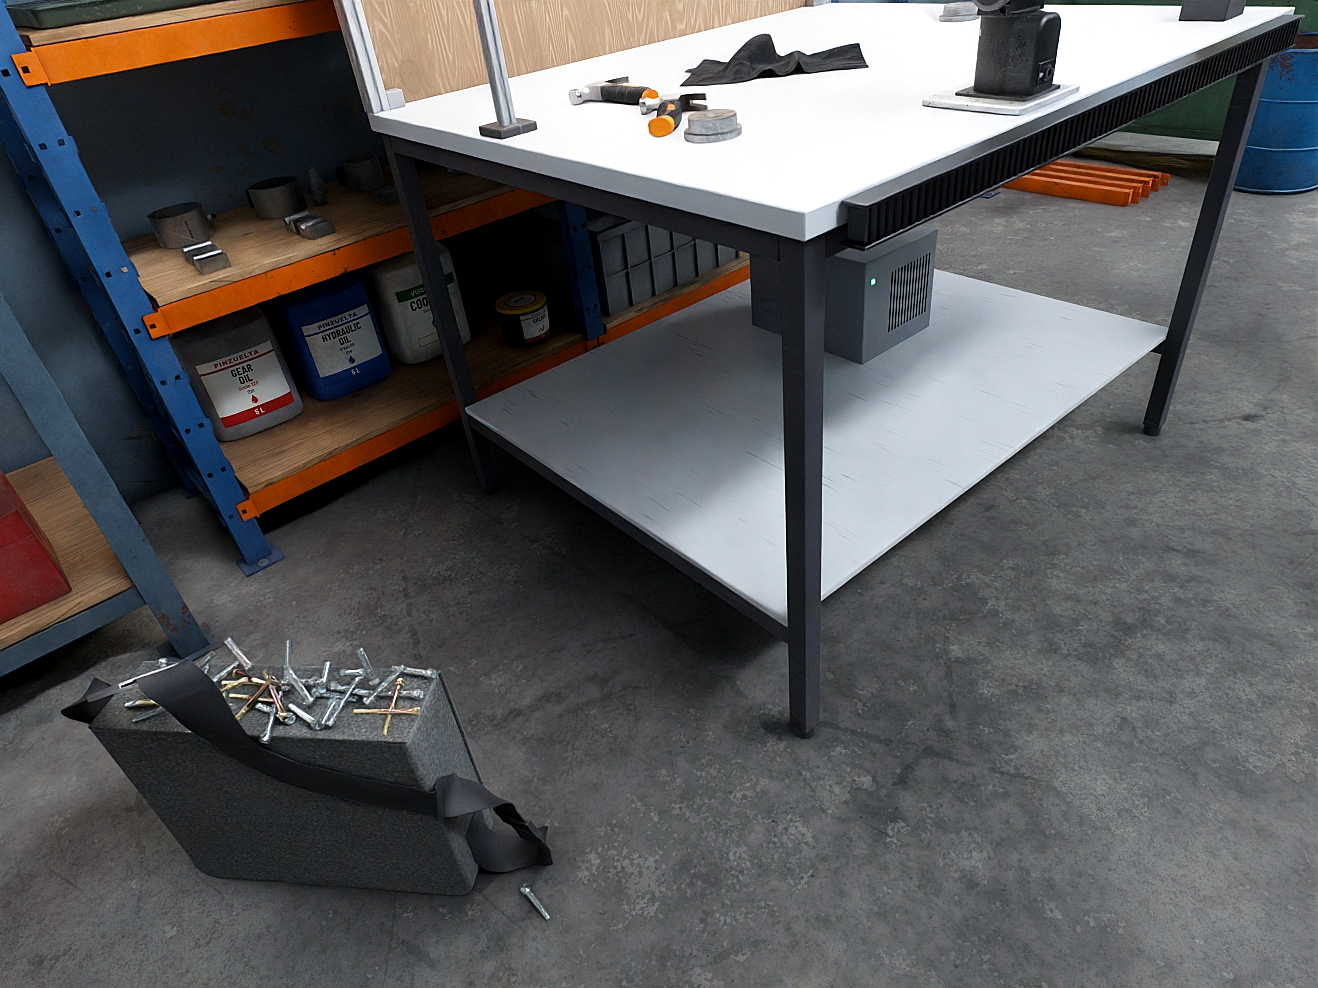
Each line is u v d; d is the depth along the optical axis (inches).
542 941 40.84
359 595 63.43
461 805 38.58
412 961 40.70
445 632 59.18
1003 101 38.66
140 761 39.33
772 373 66.39
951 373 63.50
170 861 46.55
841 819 44.45
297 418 73.78
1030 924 39.15
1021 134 35.67
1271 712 47.04
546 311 80.69
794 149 37.01
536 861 43.82
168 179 69.56
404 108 54.99
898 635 54.58
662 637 56.61
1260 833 41.52
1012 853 41.99
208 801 40.71
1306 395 72.08
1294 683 48.45
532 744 50.50
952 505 64.88
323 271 62.79
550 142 42.89
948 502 51.33
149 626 63.02
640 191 36.77
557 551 65.28
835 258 63.13
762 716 50.43
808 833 43.99
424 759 37.15
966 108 39.27
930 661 52.54
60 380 69.86
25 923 44.42
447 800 38.59
